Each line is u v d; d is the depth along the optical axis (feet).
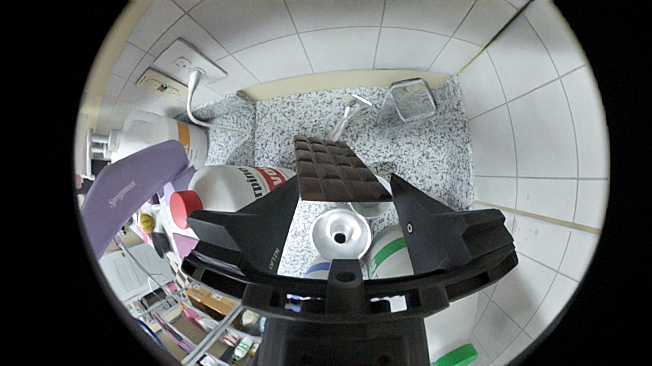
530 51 0.211
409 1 0.353
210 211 0.175
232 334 2.258
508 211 0.492
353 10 0.430
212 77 0.670
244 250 0.190
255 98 1.157
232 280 0.173
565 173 0.174
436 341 0.251
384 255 0.780
